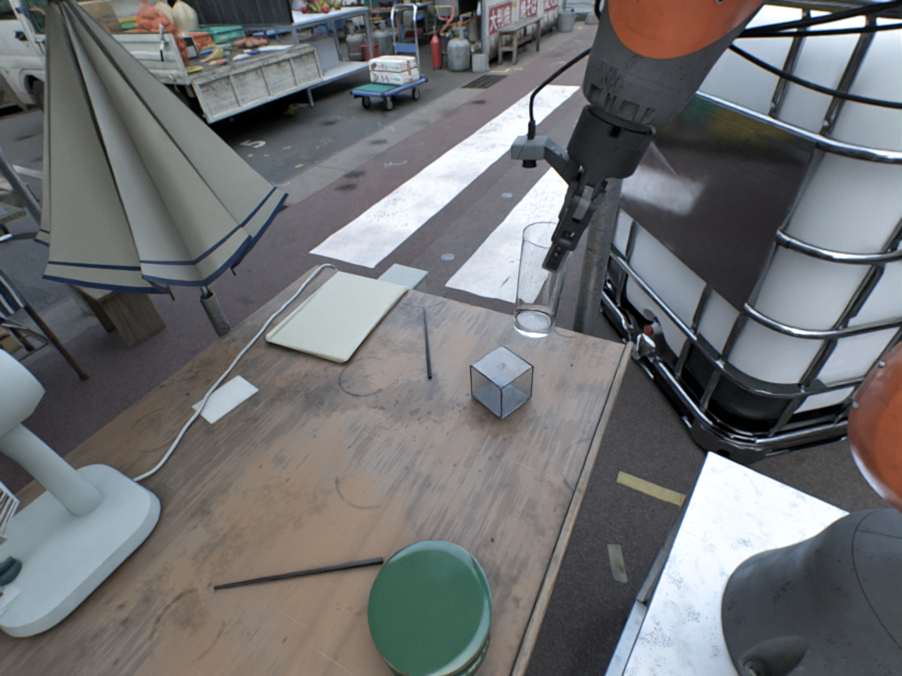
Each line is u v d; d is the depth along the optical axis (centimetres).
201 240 81.9
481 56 589.5
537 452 73.0
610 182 79.9
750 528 63.6
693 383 157.4
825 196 96.1
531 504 66.4
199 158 81.3
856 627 39.8
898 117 82.7
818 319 110.4
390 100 483.0
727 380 134.1
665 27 35.6
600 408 78.9
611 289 201.5
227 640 55.8
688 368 152.7
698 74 38.6
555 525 63.8
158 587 61.1
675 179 135.4
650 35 36.4
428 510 66.8
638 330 180.5
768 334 118.4
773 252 108.4
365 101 498.1
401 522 65.7
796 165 96.4
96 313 212.8
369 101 502.5
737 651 51.8
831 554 43.3
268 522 67.1
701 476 70.1
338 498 69.3
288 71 437.9
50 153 68.8
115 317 199.6
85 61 66.4
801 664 45.0
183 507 70.0
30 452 57.1
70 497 62.8
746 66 108.8
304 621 56.8
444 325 99.1
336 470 73.1
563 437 74.9
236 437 79.6
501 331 96.2
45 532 63.8
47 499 68.4
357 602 58.0
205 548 64.8
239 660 54.1
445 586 51.6
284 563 62.4
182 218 80.5
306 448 76.8
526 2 685.7
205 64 401.5
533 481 69.2
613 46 38.7
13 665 55.3
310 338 97.2
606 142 43.7
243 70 396.6
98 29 67.5
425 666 46.0
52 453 60.0
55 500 67.7
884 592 38.5
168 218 80.3
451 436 76.6
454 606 50.0
